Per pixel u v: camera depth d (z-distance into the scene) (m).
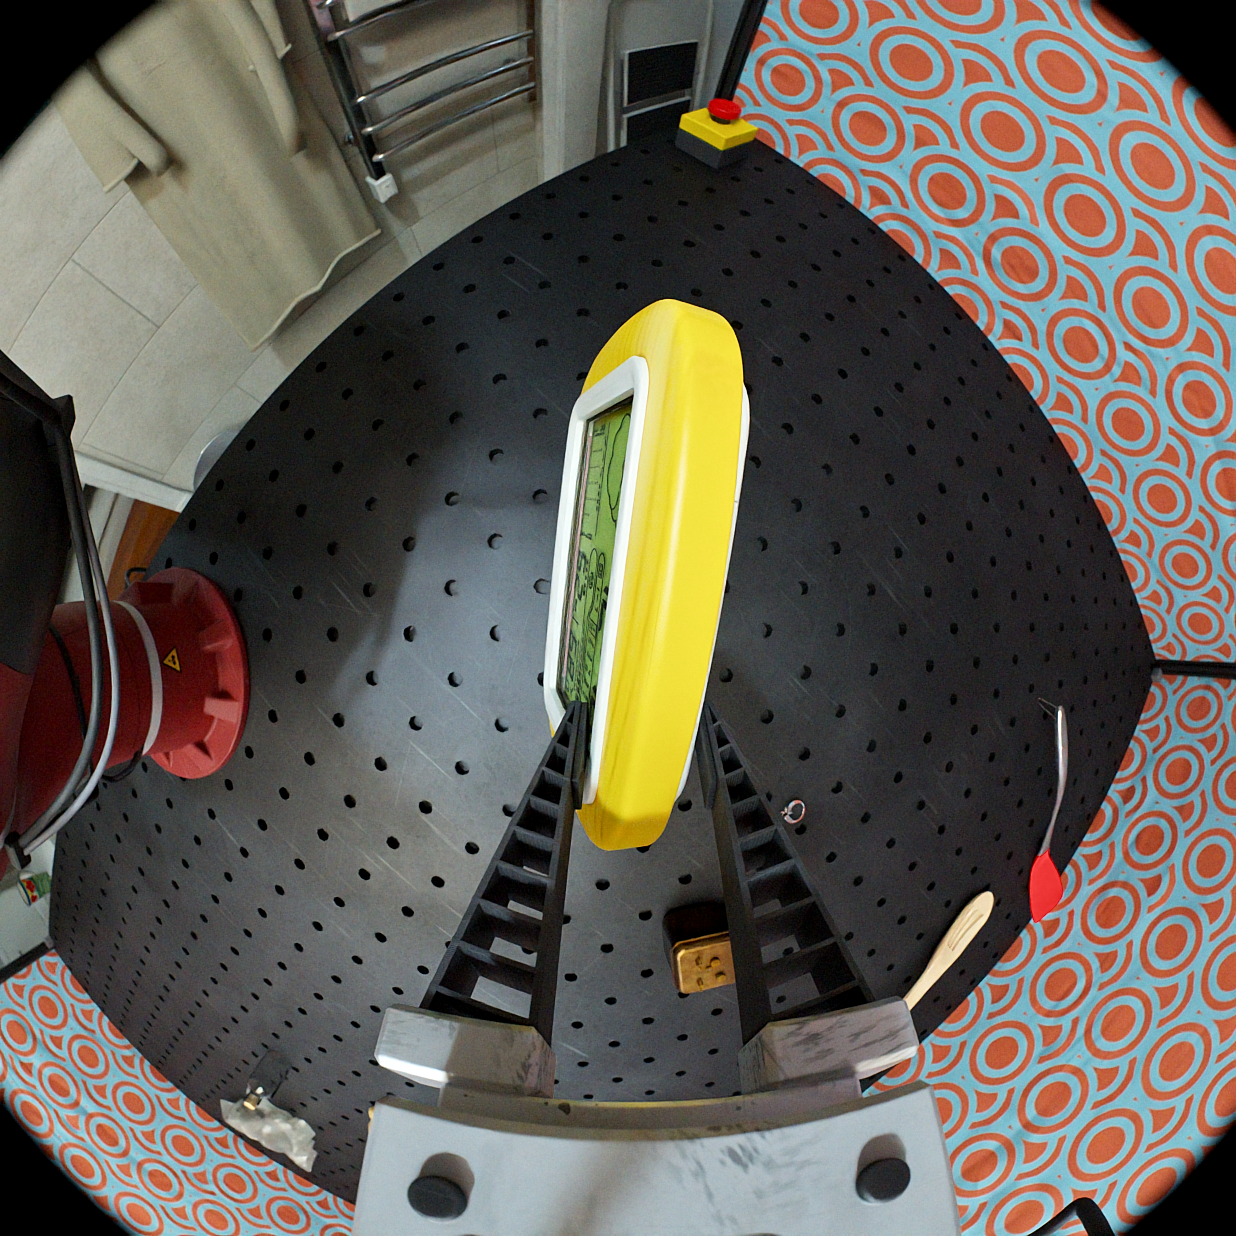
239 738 0.326
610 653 0.115
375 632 0.345
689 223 0.373
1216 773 0.260
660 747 0.108
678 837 0.370
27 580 0.060
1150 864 0.299
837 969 0.065
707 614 0.100
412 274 0.345
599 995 0.363
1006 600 0.409
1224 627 0.291
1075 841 0.433
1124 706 0.445
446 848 0.350
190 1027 0.299
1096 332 0.273
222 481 0.331
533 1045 0.051
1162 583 0.385
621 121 0.828
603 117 0.835
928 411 0.399
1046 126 0.123
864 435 0.389
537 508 0.359
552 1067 0.058
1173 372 0.208
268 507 0.333
